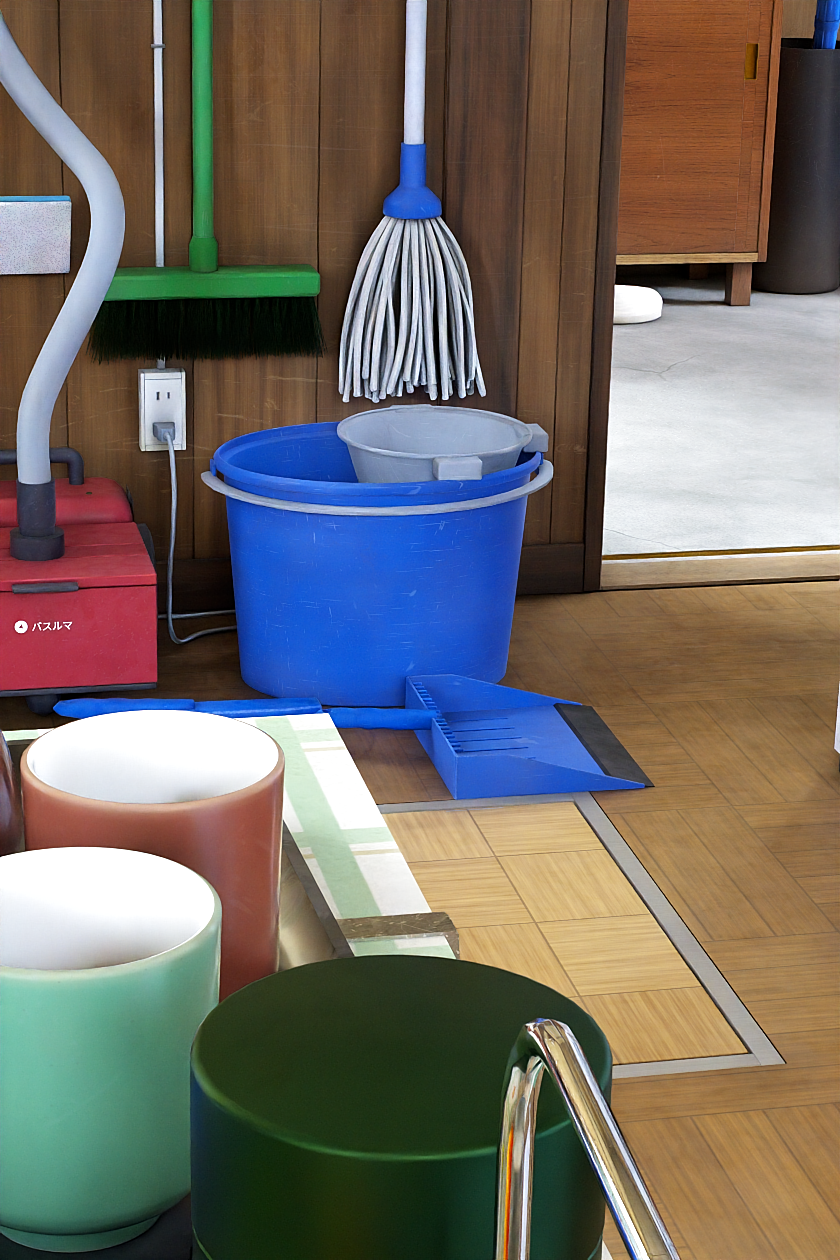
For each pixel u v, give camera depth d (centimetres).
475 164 331.7
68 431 332.0
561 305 340.8
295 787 93.4
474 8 325.3
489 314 338.5
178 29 318.8
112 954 67.2
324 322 334.6
